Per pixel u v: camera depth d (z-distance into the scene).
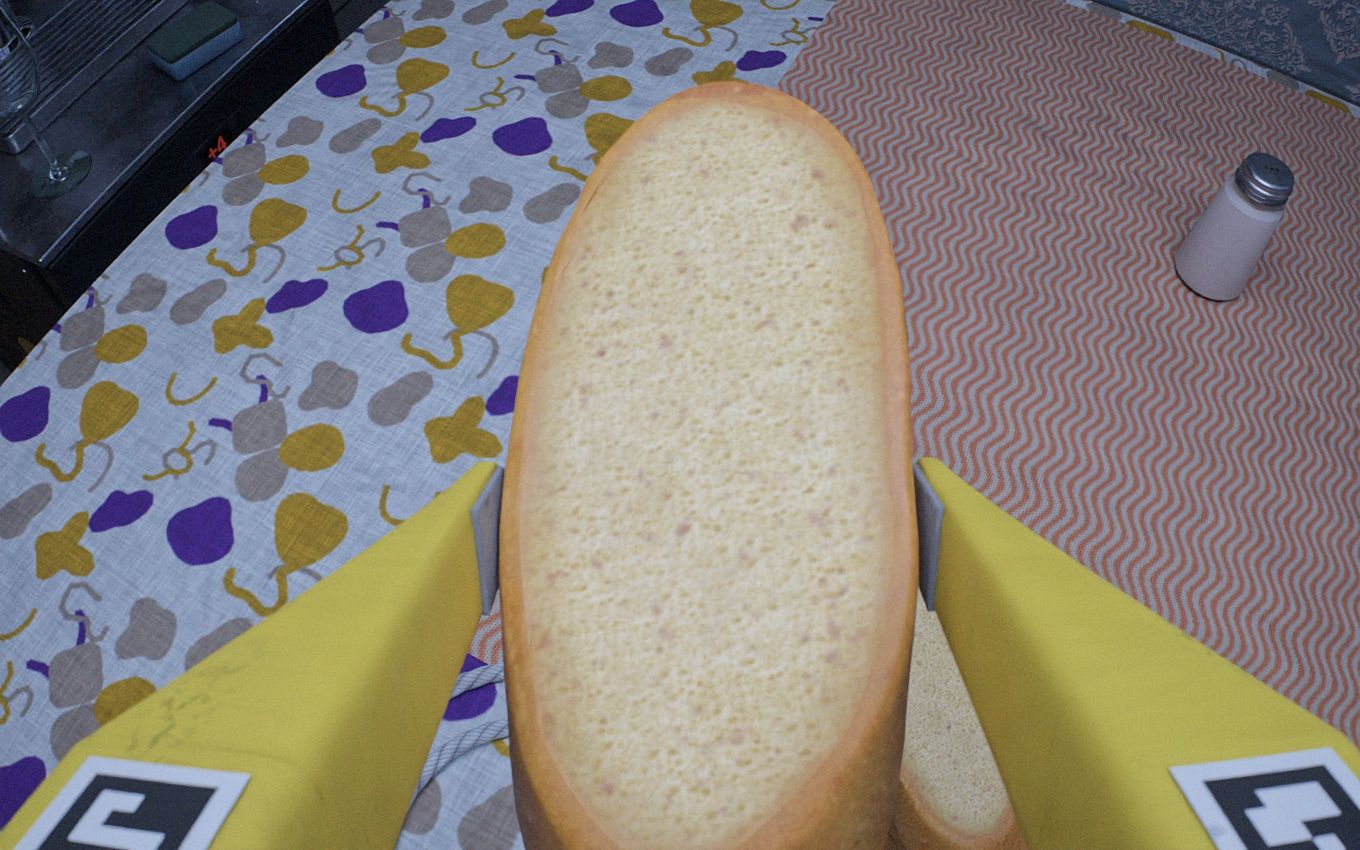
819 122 0.155
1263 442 0.562
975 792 0.355
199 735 0.073
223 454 0.552
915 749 0.365
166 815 0.063
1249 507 0.536
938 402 0.577
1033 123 0.727
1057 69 0.769
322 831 0.072
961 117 0.727
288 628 0.093
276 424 0.565
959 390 0.582
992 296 0.624
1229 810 0.062
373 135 0.712
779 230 0.149
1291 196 0.693
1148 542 0.524
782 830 0.117
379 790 0.087
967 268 0.638
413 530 0.119
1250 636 0.491
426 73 0.755
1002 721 0.099
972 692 0.112
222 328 0.606
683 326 0.145
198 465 0.548
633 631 0.129
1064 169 0.697
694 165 0.155
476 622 0.130
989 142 0.711
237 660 0.086
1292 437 0.565
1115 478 0.548
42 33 0.948
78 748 0.071
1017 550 0.110
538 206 0.667
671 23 0.792
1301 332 0.614
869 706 0.121
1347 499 0.539
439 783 0.450
